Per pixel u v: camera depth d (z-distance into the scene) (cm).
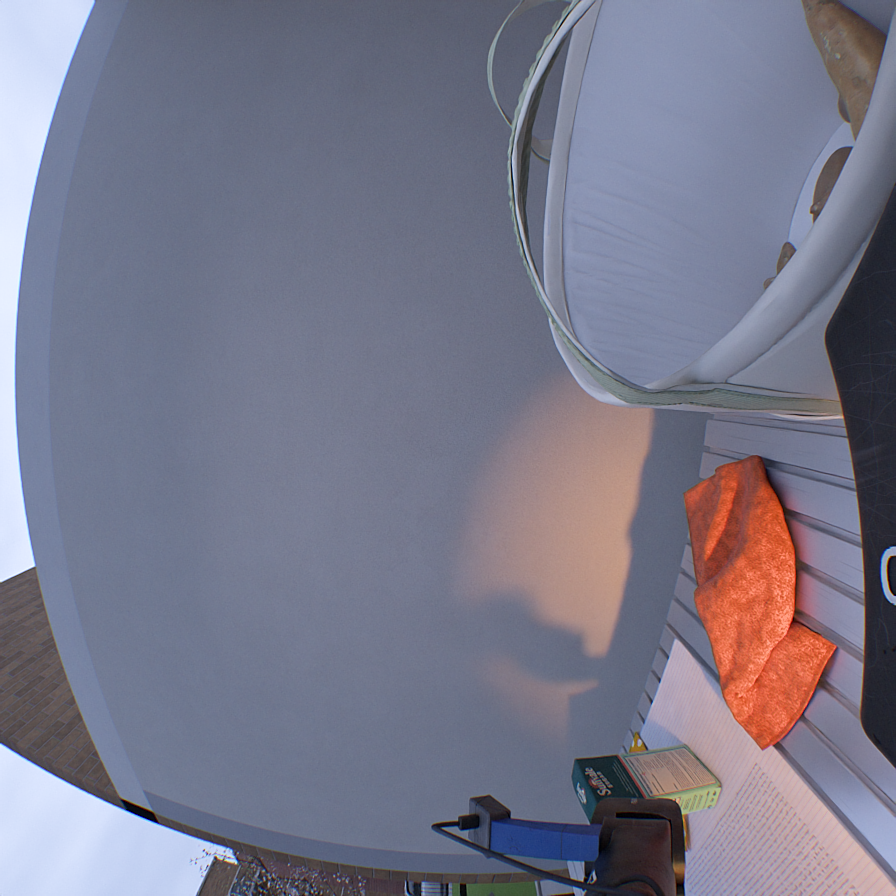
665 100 25.4
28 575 239.7
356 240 76.6
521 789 97.1
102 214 74.3
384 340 79.5
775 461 34.2
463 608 87.5
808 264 6.9
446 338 79.5
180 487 84.0
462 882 106.6
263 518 84.8
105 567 87.4
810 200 26.4
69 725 128.1
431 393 81.0
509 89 71.3
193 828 104.6
